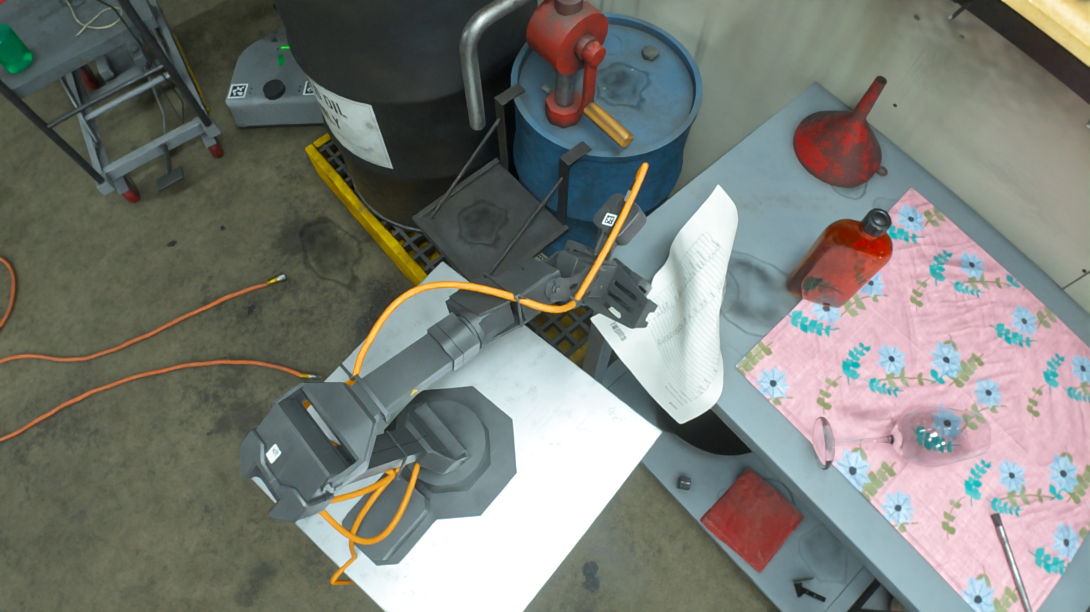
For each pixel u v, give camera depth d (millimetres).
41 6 1621
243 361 1818
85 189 2073
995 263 967
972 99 895
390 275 1947
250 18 2392
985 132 911
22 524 1624
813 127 1022
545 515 959
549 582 1605
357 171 1667
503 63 1347
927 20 874
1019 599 765
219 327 1873
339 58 1224
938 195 1019
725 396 881
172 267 1953
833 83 1091
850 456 846
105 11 1602
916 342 912
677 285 868
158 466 1704
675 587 1601
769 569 1433
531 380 1043
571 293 722
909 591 776
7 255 1968
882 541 802
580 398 1032
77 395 1780
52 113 2213
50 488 1668
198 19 2396
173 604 1559
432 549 937
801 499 850
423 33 1163
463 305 677
